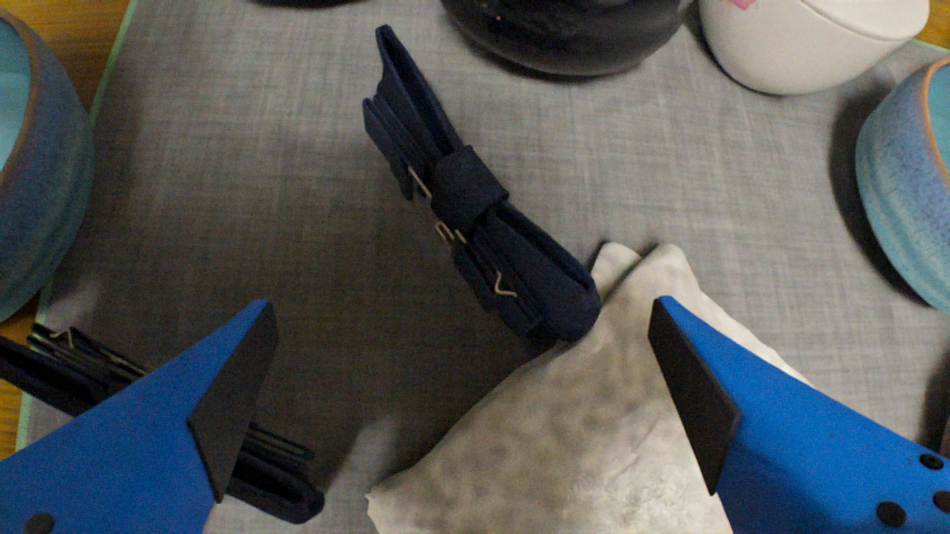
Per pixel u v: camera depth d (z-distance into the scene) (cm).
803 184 26.8
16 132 20.0
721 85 28.2
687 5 21.3
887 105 22.9
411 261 22.5
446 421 20.6
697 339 11.3
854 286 25.2
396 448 20.0
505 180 24.3
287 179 22.9
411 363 21.1
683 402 11.4
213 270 21.2
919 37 33.6
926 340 24.8
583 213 24.3
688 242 24.6
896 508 6.5
